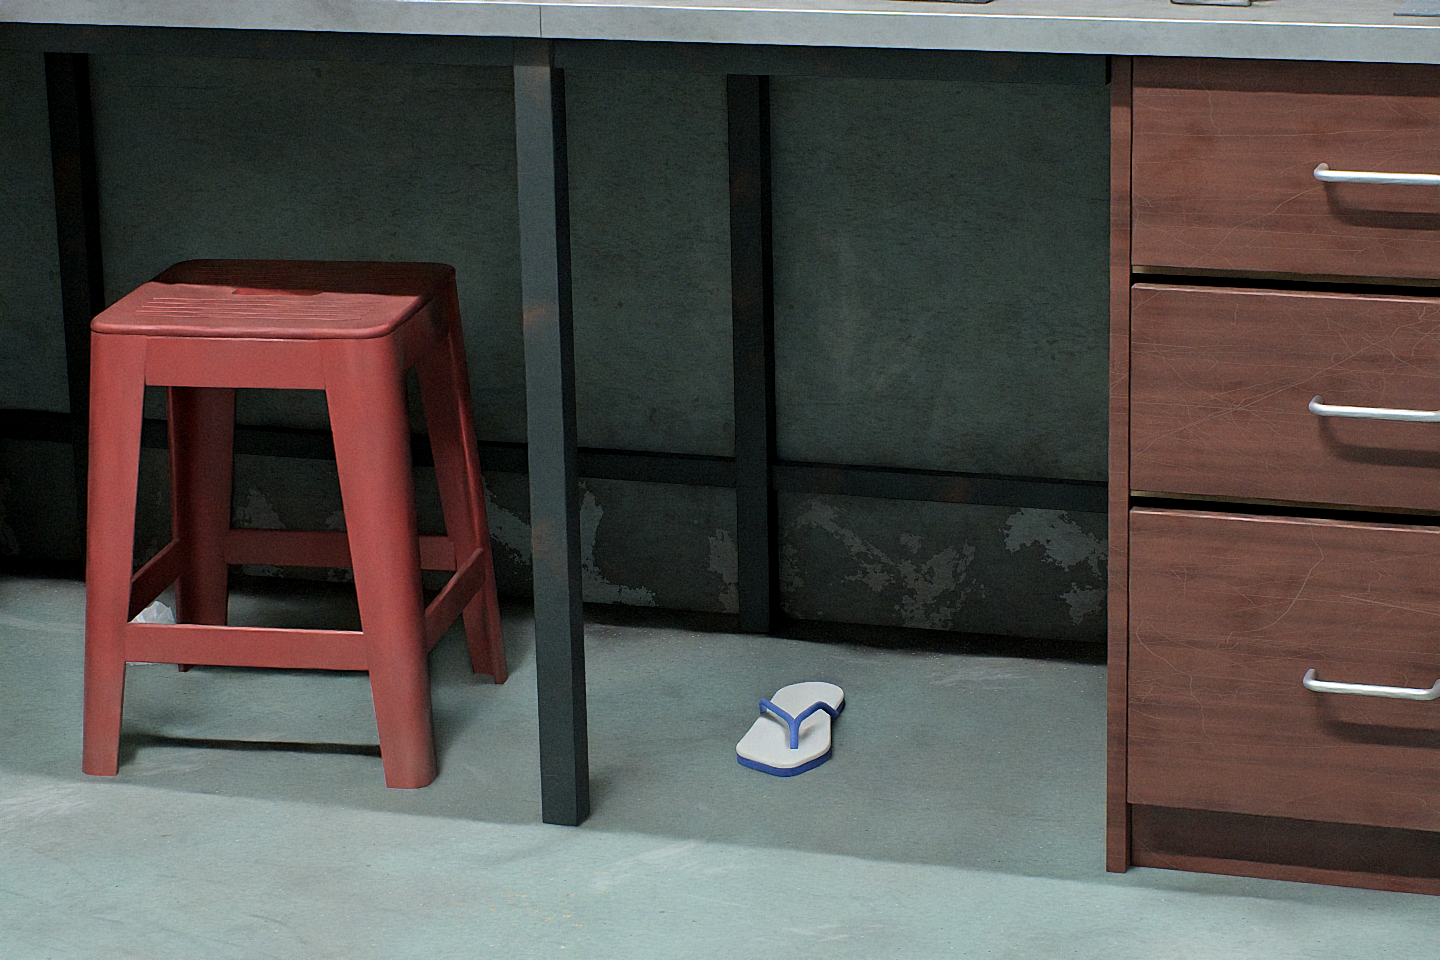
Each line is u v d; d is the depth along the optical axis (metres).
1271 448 3.163
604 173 4.002
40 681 3.921
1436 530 3.140
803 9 3.169
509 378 4.103
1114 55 3.132
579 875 3.356
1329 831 3.278
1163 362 3.173
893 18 3.139
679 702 3.809
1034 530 3.955
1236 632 3.218
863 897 3.290
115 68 4.155
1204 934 3.192
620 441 4.081
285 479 4.226
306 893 3.329
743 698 3.817
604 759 3.650
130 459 3.562
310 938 3.228
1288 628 3.202
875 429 3.982
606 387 4.069
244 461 4.237
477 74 4.018
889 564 4.019
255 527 4.256
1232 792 3.258
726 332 4.007
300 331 3.504
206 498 3.899
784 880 3.333
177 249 4.191
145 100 4.154
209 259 3.811
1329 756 3.221
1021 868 3.348
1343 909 3.238
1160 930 3.202
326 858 3.411
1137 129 3.126
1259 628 3.210
